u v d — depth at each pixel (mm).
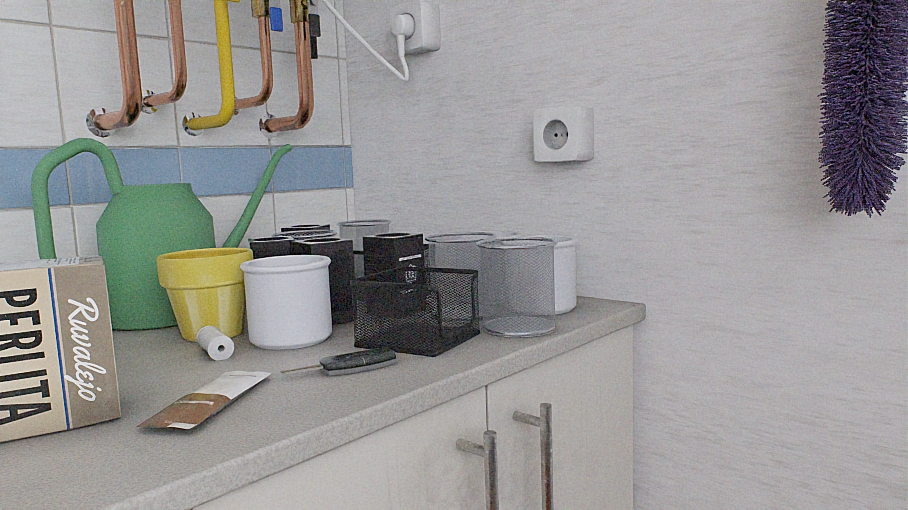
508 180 1001
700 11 784
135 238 812
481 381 629
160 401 563
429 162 1104
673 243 842
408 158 1135
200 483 425
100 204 920
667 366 868
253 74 1072
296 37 1004
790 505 787
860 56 612
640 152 856
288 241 842
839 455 744
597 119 890
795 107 730
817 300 739
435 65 1068
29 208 857
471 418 640
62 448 472
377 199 1200
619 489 874
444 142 1076
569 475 780
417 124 1111
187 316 746
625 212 880
